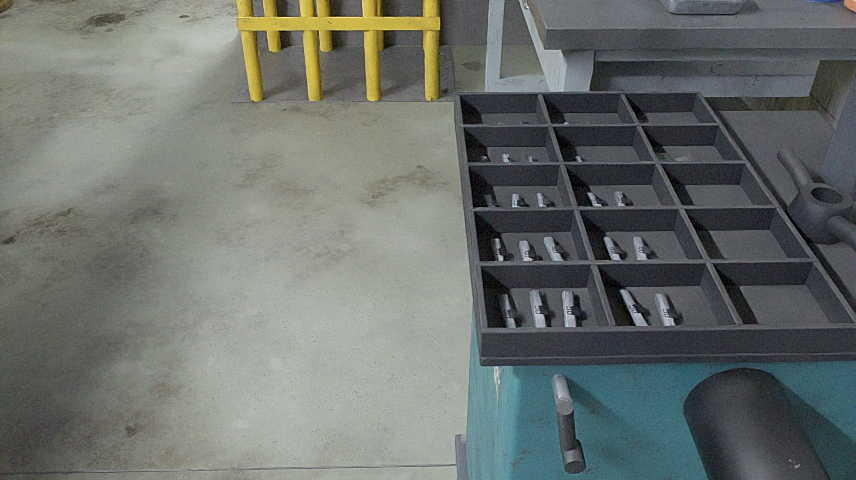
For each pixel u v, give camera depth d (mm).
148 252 2260
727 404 800
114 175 2606
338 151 2751
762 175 1075
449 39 3542
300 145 2784
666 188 988
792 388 852
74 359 1904
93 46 3509
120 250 2267
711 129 1126
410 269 2205
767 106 2002
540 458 912
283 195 2514
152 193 2517
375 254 2261
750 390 804
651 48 1321
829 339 781
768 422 769
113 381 1846
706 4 1330
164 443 1698
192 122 2920
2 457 1664
